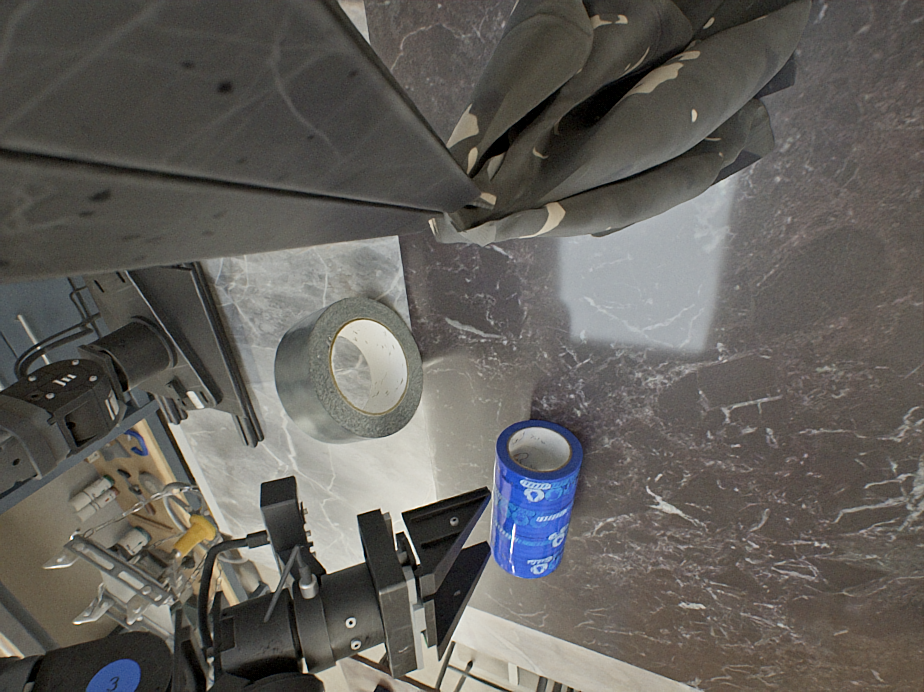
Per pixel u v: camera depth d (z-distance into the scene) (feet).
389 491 1.958
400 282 1.419
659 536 1.507
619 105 0.516
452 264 1.311
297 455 2.089
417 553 1.175
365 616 1.092
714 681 1.752
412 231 0.303
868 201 0.898
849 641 1.423
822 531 1.277
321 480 2.114
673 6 0.731
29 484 5.653
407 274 1.384
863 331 1.007
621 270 1.141
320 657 1.054
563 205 0.433
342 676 10.576
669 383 1.237
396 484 1.916
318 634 1.052
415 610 1.074
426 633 1.122
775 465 1.235
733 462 1.277
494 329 1.362
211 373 1.876
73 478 8.135
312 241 0.218
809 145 0.890
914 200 0.872
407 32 1.062
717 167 0.824
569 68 0.469
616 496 1.494
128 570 4.108
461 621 2.256
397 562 1.088
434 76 1.086
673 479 1.379
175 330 1.822
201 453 2.423
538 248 1.194
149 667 0.982
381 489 1.972
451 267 1.317
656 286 1.127
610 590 1.724
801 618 1.450
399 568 1.075
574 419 1.410
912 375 1.012
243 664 1.011
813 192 0.923
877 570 1.271
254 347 1.834
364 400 1.739
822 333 1.039
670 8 0.718
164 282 1.708
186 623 1.069
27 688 0.951
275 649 1.031
